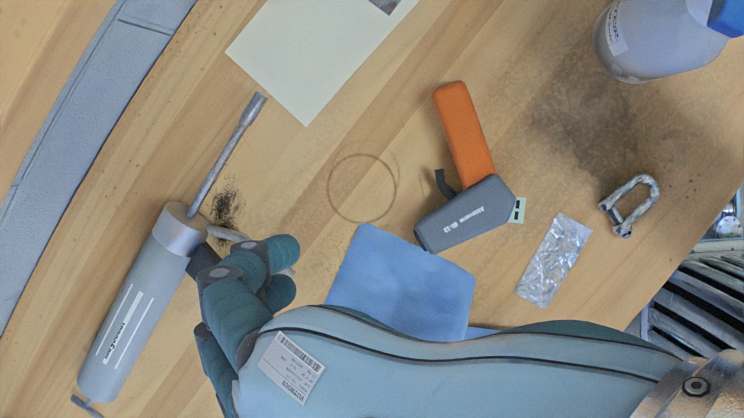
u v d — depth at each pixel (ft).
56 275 2.291
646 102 1.863
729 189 1.855
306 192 2.079
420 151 2.002
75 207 2.232
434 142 1.991
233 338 0.406
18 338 2.375
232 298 0.454
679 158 1.870
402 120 1.996
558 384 0.274
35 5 0.538
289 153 2.069
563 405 0.268
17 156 0.631
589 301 1.984
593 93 1.888
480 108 1.952
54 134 1.833
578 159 1.926
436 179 1.935
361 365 0.335
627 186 1.872
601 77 1.876
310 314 0.373
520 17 1.890
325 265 2.105
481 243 2.013
